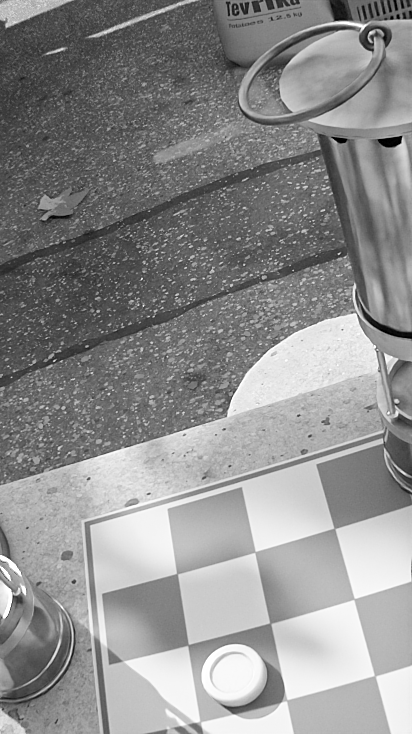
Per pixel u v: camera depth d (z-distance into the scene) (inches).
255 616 19.20
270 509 21.00
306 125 12.70
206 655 18.88
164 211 80.01
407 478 19.72
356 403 22.37
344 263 68.54
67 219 83.92
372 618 18.33
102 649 19.71
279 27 88.03
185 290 71.85
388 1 95.96
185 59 99.64
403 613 18.18
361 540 19.70
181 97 93.56
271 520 20.79
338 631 18.36
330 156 13.61
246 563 20.20
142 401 65.06
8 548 22.29
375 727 16.64
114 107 96.51
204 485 22.05
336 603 18.83
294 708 17.45
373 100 12.29
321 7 86.67
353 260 15.46
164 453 23.14
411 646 17.61
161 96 95.03
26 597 18.35
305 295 67.43
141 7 114.74
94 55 108.04
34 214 86.37
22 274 80.14
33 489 23.61
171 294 72.03
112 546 21.60
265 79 91.14
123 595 20.55
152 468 22.92
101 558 21.45
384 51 12.21
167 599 20.15
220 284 71.09
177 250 75.62
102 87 100.92
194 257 74.32
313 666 17.98
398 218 13.72
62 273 78.35
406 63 12.58
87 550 21.74
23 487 23.77
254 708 17.70
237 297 69.49
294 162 79.32
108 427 64.33
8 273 80.94
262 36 89.09
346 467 21.16
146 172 85.31
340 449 21.56
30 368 71.10
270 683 18.00
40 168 92.21
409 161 12.83
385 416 18.75
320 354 39.72
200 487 22.05
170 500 22.04
